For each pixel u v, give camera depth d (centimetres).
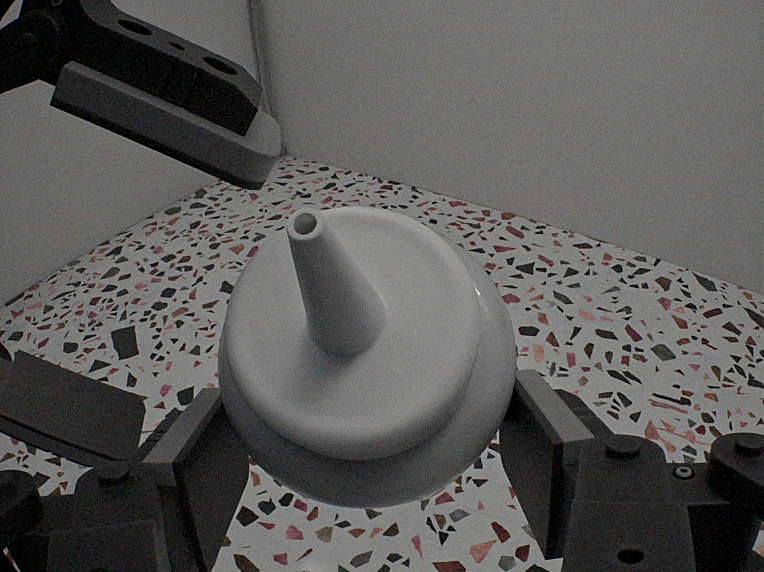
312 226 5.9
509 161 80.8
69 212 77.1
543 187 79.6
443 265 8.5
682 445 47.9
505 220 83.8
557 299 67.4
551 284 70.0
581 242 78.0
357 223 8.9
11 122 63.4
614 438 7.1
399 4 77.0
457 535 42.6
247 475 11.3
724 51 53.9
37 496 6.4
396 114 88.4
